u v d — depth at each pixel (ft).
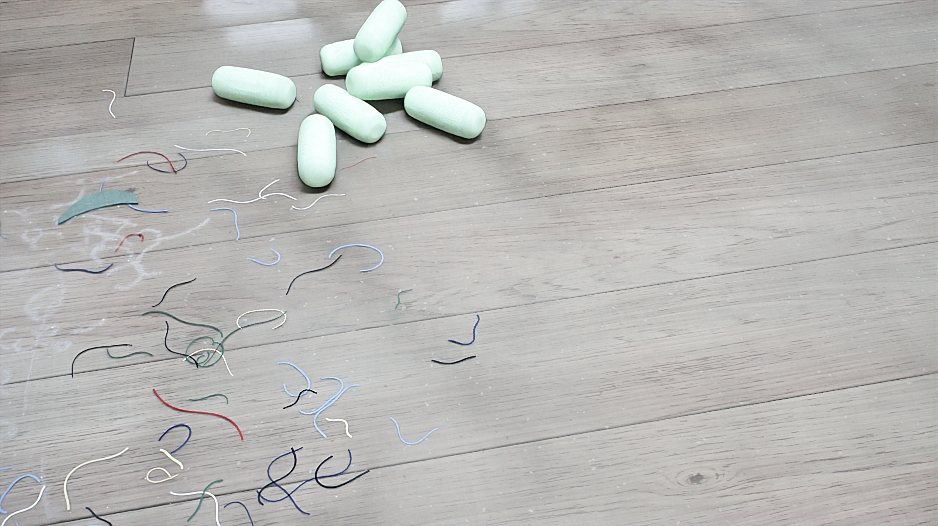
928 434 2.052
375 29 3.072
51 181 2.846
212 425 2.130
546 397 2.162
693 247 2.534
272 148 2.944
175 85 3.237
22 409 2.182
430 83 3.047
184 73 3.296
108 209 2.735
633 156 2.852
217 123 3.055
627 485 1.977
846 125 2.940
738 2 3.564
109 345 2.328
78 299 2.455
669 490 1.965
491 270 2.490
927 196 2.666
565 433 2.084
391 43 3.147
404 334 2.324
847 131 2.916
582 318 2.347
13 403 2.197
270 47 3.416
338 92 2.960
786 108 3.021
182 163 2.896
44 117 3.113
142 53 3.411
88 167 2.894
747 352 2.246
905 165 2.777
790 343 2.264
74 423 2.147
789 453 2.025
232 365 2.265
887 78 3.137
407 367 2.243
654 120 2.993
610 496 1.959
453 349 2.282
